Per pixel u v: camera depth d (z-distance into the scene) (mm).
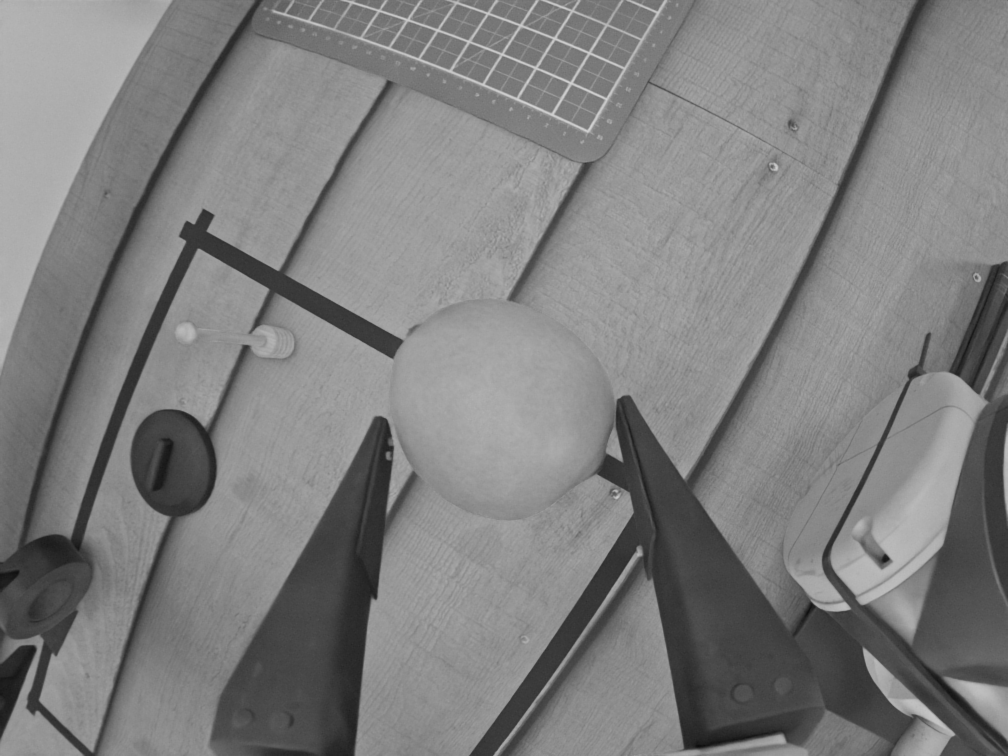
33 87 384
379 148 415
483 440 180
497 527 403
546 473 184
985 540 134
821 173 360
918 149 345
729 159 372
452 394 181
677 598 139
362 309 418
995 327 323
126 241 458
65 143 441
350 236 419
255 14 432
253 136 434
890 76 347
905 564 156
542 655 399
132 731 470
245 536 438
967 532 141
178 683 456
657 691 385
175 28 450
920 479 155
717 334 376
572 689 395
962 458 152
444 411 182
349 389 420
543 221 395
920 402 184
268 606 436
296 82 427
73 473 473
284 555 432
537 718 400
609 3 381
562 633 396
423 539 412
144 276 454
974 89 334
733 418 375
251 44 435
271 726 117
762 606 131
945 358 346
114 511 463
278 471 432
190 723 456
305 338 426
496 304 197
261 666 129
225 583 443
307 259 425
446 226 406
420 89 406
